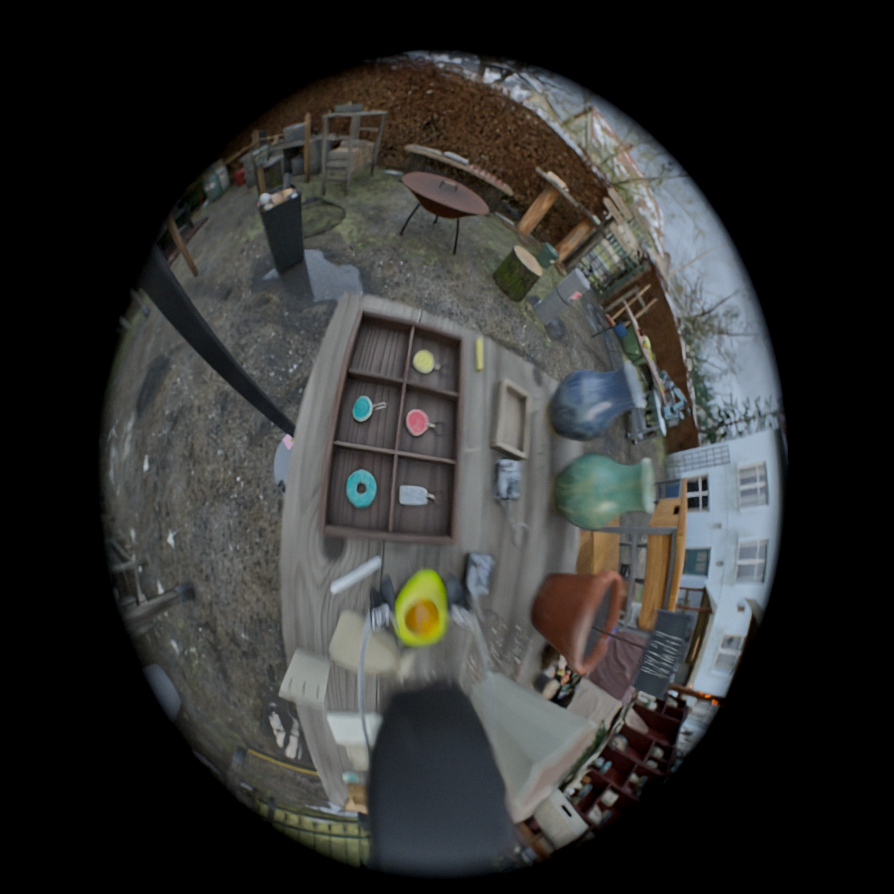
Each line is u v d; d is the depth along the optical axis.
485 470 0.289
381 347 0.249
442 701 0.073
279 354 0.807
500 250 1.615
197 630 0.357
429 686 0.085
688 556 2.722
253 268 0.700
